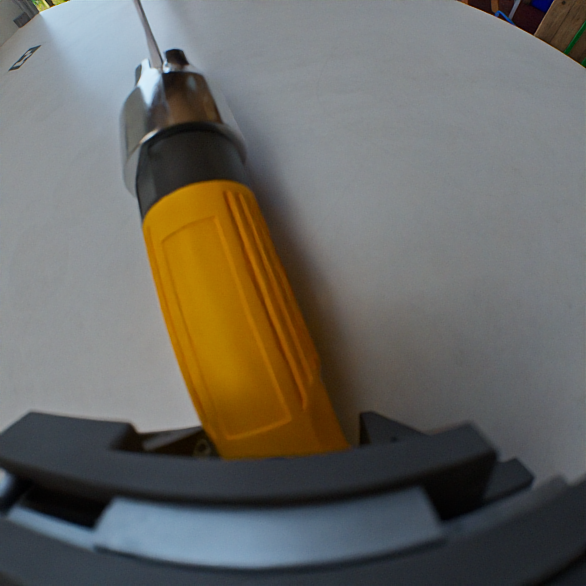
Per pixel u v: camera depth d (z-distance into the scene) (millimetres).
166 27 178
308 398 67
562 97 131
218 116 82
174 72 80
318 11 164
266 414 63
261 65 148
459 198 117
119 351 113
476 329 104
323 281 113
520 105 130
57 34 230
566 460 83
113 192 133
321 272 114
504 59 142
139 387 109
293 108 136
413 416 99
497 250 110
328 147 128
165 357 111
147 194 81
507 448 90
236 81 145
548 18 860
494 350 101
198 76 85
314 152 127
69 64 188
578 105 129
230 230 73
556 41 954
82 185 138
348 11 162
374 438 69
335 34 153
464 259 110
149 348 113
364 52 146
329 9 164
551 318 100
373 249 115
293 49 150
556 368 95
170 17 184
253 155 130
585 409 88
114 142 143
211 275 69
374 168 123
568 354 96
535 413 92
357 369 105
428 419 98
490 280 107
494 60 142
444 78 137
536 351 98
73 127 155
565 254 106
